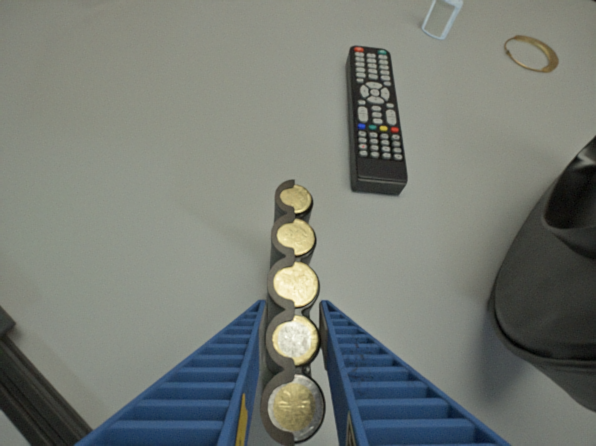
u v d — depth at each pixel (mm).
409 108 358
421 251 278
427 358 237
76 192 273
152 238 260
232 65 364
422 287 263
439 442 80
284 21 411
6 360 194
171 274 248
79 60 346
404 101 363
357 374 104
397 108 327
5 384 191
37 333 221
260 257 262
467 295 263
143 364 218
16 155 284
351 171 301
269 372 223
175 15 396
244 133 320
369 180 283
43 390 192
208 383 97
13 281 235
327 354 139
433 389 94
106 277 243
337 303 250
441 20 405
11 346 209
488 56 418
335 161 314
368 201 296
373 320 247
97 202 270
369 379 104
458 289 265
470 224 295
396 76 381
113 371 215
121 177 284
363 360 112
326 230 278
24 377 191
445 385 230
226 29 393
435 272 270
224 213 277
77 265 245
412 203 300
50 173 279
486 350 244
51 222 259
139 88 334
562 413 228
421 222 291
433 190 309
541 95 392
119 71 343
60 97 319
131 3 400
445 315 254
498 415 224
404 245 279
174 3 408
